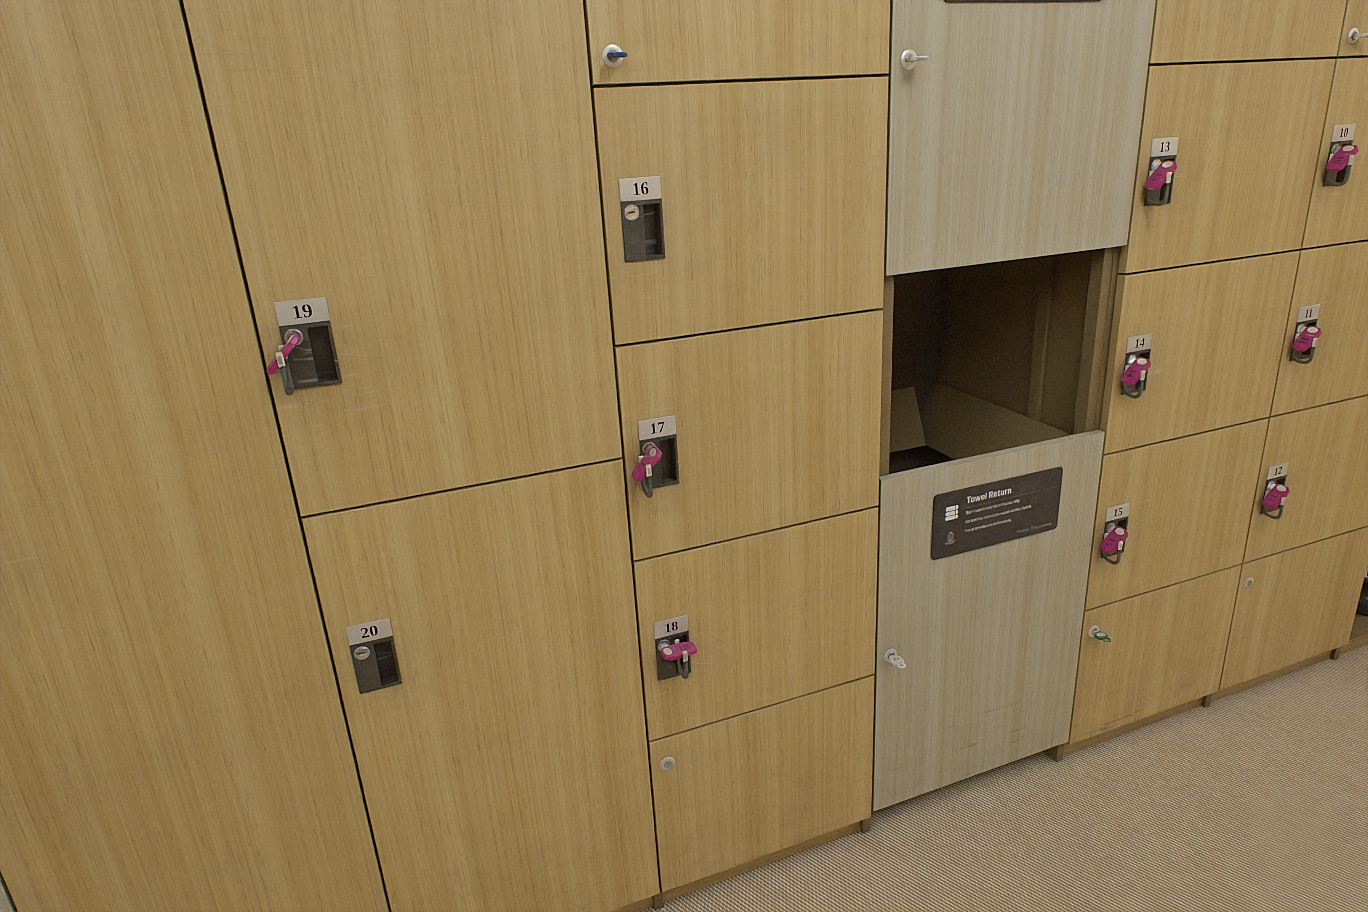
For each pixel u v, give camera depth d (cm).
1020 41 130.4
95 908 118.7
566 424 122.4
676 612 139.0
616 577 133.0
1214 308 162.6
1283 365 174.7
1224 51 145.1
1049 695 179.3
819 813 165.0
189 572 109.9
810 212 126.3
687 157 117.2
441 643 125.6
